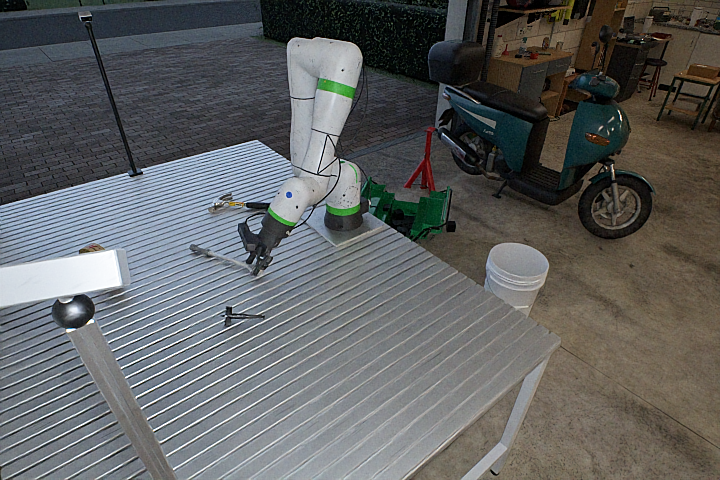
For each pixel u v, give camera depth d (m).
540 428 1.793
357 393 1.036
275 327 1.218
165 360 1.119
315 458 0.901
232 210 1.754
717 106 4.646
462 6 3.858
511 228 3.088
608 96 2.625
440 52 3.297
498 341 1.178
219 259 1.473
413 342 1.172
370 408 1.002
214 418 0.975
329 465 0.894
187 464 0.898
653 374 2.026
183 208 1.757
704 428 1.791
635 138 4.630
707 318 2.341
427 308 1.284
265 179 1.983
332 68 1.285
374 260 1.478
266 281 1.379
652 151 4.331
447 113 3.631
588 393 1.937
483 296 1.330
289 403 1.011
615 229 2.919
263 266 1.363
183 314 1.251
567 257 2.802
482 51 3.351
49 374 1.067
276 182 1.968
